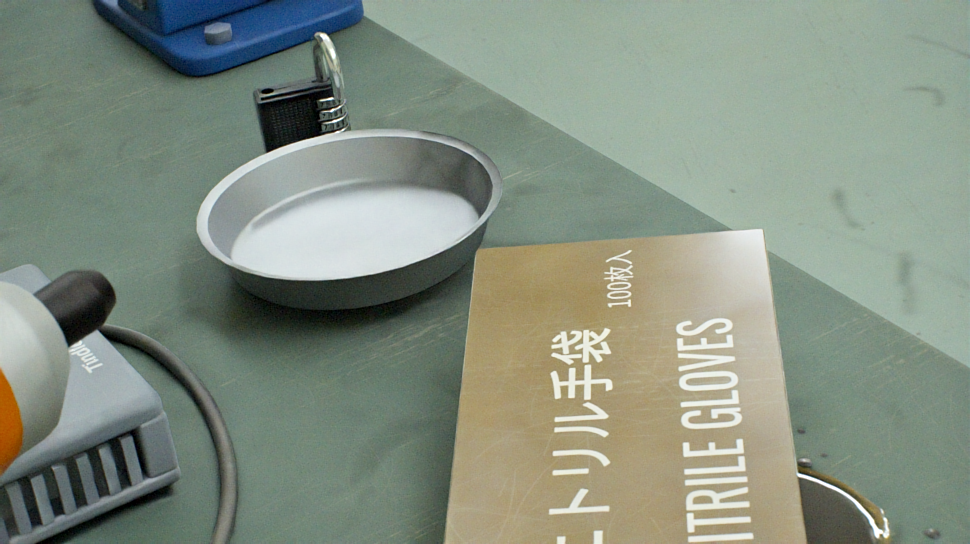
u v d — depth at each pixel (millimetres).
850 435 825
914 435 820
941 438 817
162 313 974
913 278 2411
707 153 2747
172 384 918
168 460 832
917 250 2465
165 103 1184
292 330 946
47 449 798
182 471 857
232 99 1178
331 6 1247
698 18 3138
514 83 3009
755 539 672
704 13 3152
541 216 1014
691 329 788
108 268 1019
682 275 824
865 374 862
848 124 2773
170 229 1047
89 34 1289
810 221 2556
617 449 725
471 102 1138
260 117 1081
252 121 1149
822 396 851
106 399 817
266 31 1225
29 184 1112
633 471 713
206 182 1089
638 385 759
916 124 2750
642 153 2768
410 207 1011
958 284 2388
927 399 841
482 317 814
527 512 699
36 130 1172
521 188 1042
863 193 2602
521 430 742
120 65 1240
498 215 1020
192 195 1078
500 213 1022
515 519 697
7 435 525
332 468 847
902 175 2632
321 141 1034
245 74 1207
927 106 2793
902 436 821
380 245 981
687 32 3097
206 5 1239
